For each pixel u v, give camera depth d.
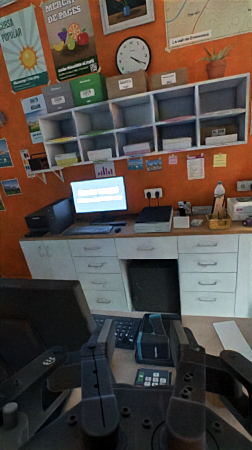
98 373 0.092
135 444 0.067
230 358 0.110
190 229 1.694
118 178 1.999
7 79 2.060
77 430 0.071
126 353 0.697
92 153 1.829
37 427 0.095
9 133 2.279
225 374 0.108
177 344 0.129
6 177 2.505
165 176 2.089
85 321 0.382
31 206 2.584
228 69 1.648
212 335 0.714
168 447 0.063
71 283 0.358
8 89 2.096
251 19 1.498
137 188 2.199
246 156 1.860
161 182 2.120
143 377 0.565
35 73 1.980
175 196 2.143
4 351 0.470
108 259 1.921
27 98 2.089
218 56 1.442
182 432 0.062
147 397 0.086
